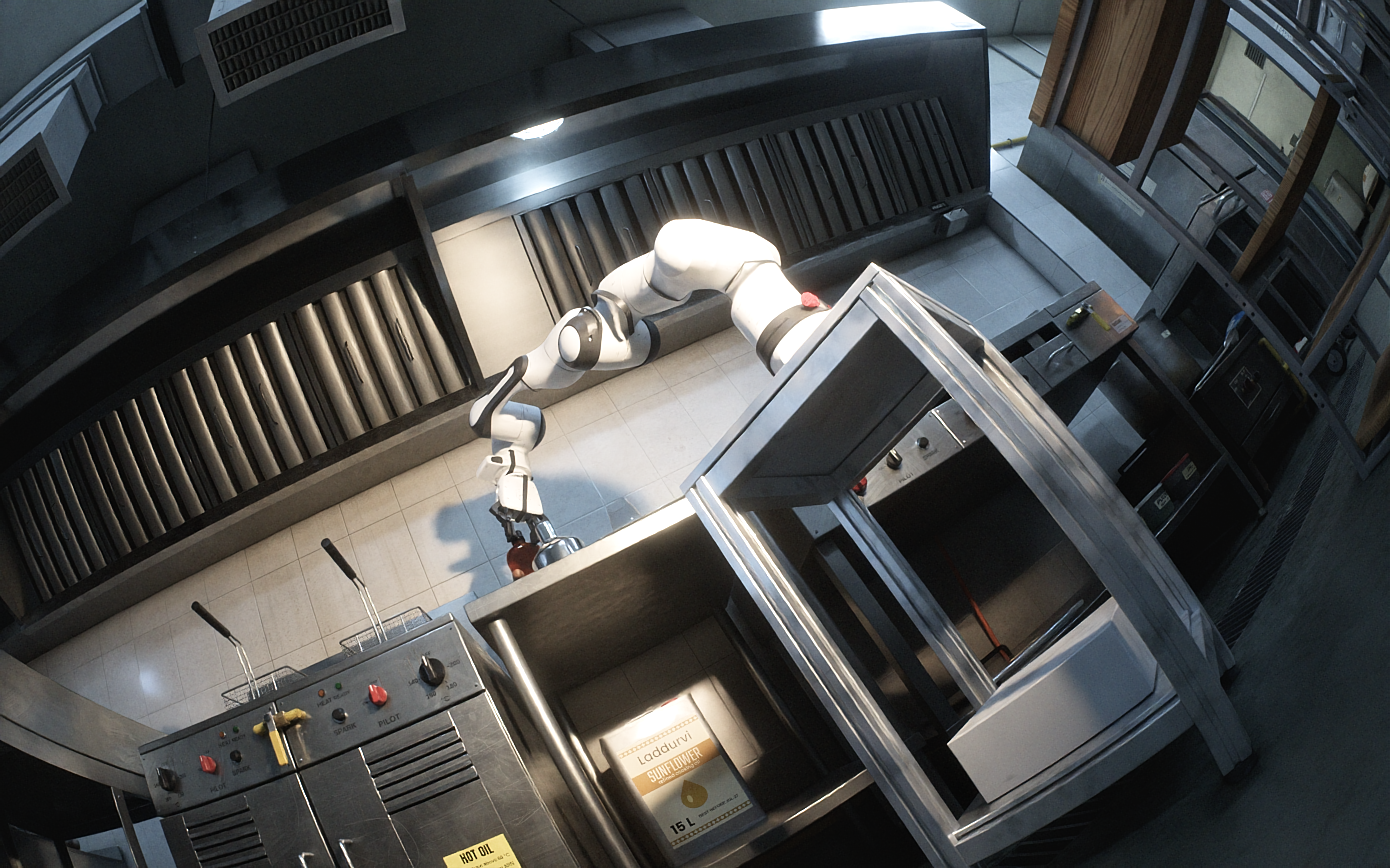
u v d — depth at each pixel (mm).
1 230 1150
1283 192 690
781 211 2469
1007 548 2040
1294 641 553
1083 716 603
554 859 924
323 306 1975
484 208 2121
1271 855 241
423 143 1707
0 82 1331
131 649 1773
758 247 1122
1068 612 1224
